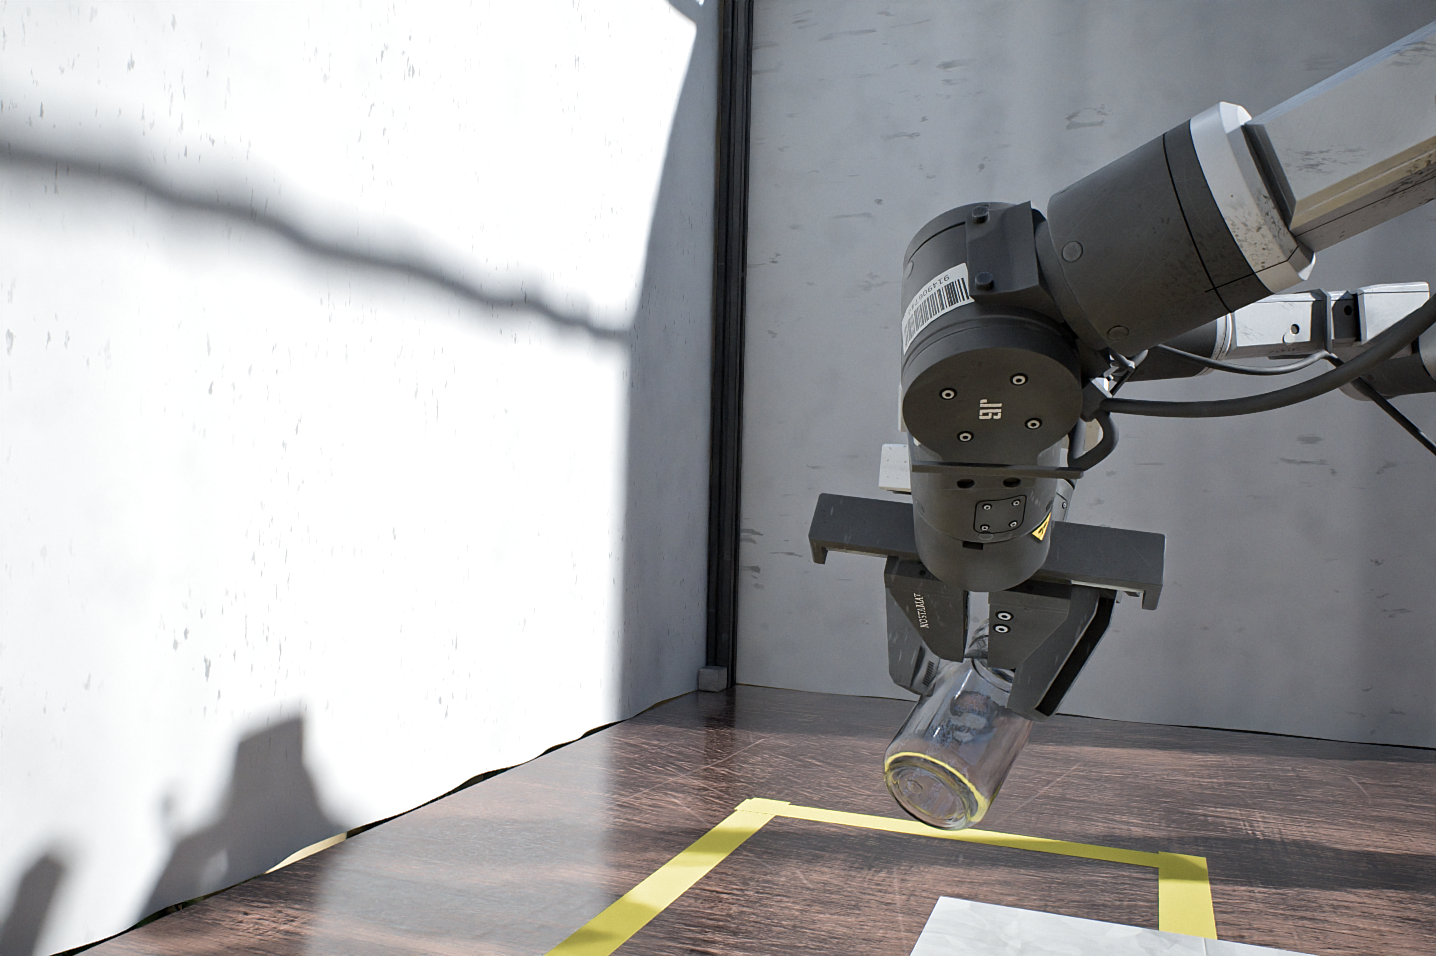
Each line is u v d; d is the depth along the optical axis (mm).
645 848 749
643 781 920
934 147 1312
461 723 896
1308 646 1166
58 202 554
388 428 796
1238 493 1195
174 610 626
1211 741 1130
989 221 360
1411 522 1136
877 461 1334
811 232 1365
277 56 684
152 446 606
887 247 1334
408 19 805
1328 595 1158
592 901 651
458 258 875
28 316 543
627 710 1166
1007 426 362
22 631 544
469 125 887
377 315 784
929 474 413
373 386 782
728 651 1360
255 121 667
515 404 953
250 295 666
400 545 809
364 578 779
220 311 646
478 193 904
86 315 567
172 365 620
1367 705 1143
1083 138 1256
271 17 678
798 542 1365
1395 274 1141
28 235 542
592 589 1109
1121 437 1230
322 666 744
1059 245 332
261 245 674
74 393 563
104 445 576
